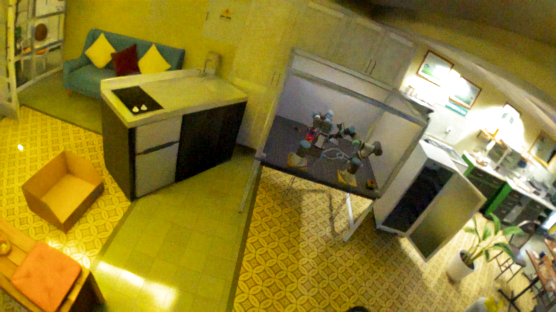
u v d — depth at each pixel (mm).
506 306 2501
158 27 3453
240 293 1946
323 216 3008
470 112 3775
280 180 3299
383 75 2968
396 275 2570
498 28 945
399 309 2209
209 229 2361
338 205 3259
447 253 3114
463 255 2759
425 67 3484
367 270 2527
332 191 3459
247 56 2980
